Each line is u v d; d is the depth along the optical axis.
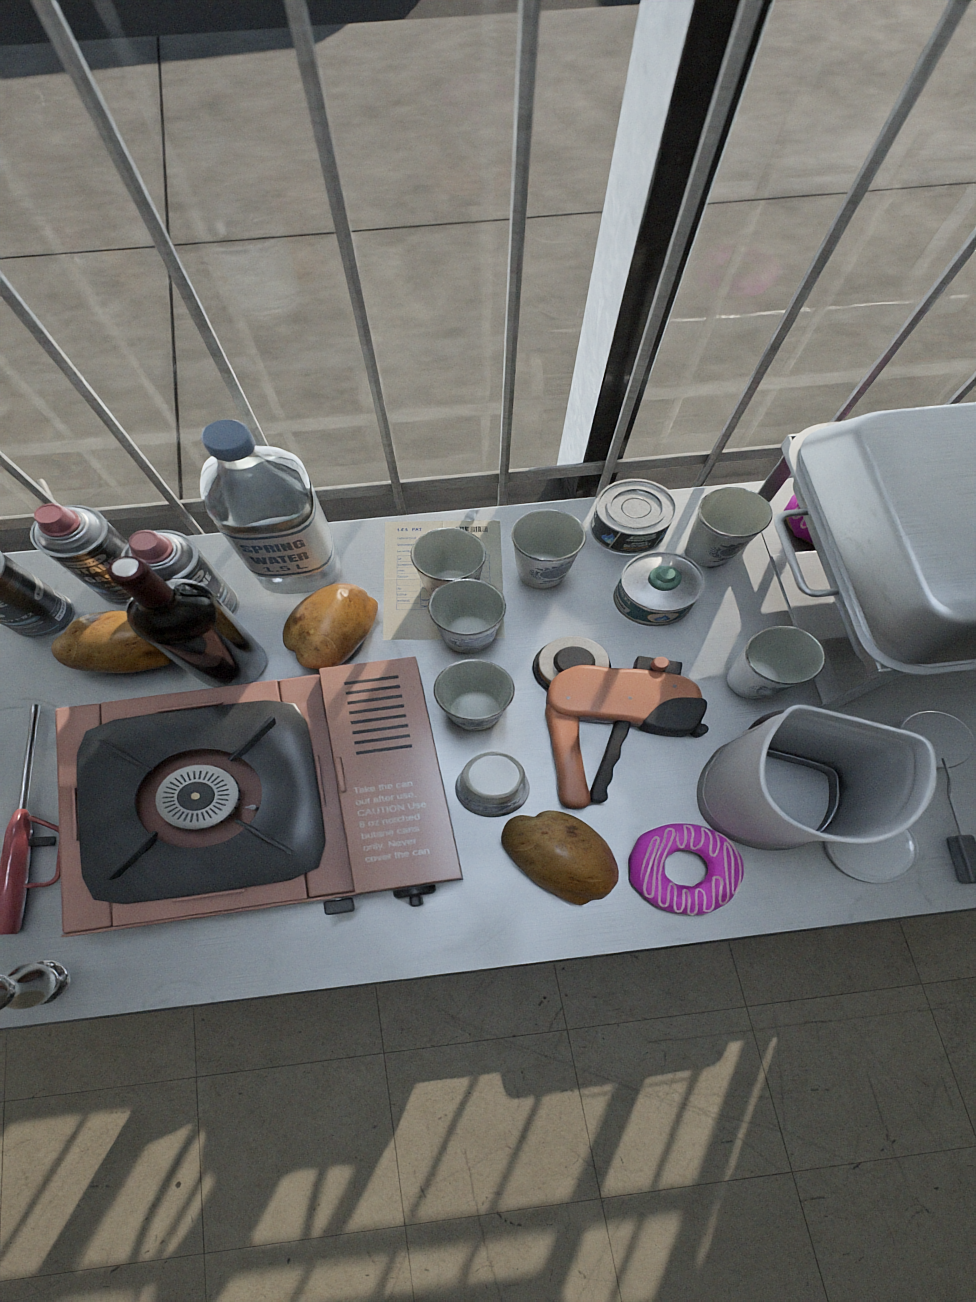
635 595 0.936
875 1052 1.554
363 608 0.933
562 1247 1.433
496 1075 1.535
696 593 0.938
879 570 0.752
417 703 0.856
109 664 0.906
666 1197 1.463
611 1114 1.512
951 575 0.719
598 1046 1.555
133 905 0.797
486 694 0.940
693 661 0.967
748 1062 1.546
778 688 0.870
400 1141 1.493
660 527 0.971
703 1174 1.477
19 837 0.857
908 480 0.756
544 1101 1.519
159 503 1.100
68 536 0.833
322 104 0.566
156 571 0.826
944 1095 1.528
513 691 0.834
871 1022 1.574
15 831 0.857
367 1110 1.511
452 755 0.922
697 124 0.646
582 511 1.044
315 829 0.823
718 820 0.867
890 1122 1.510
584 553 1.021
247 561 0.896
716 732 0.934
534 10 0.521
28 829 0.869
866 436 0.775
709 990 1.594
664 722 0.895
